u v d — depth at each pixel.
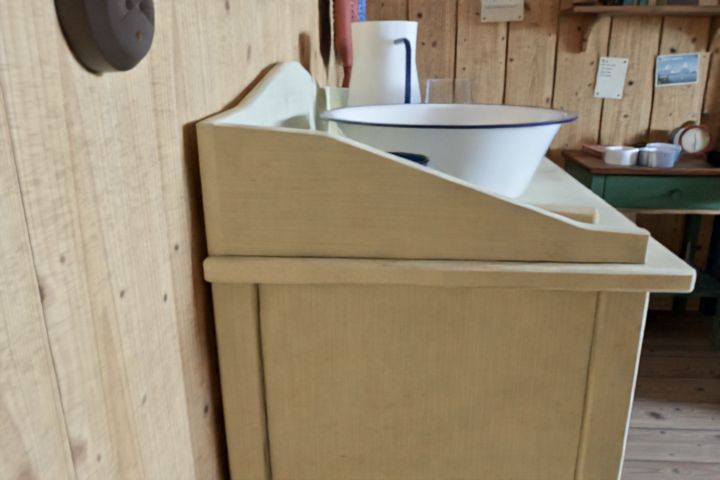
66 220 0.362
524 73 2.116
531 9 2.049
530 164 0.758
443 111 0.984
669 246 2.266
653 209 1.866
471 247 0.553
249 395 0.628
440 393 0.622
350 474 0.663
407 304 0.593
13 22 0.312
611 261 0.546
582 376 0.602
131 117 0.442
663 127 2.133
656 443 1.521
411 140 0.702
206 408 0.616
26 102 0.325
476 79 2.136
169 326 0.519
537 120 0.884
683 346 2.035
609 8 1.855
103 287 0.406
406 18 2.097
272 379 0.633
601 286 0.540
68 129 0.361
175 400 0.535
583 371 0.600
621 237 0.538
